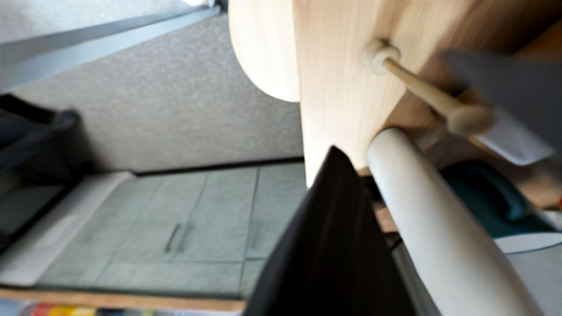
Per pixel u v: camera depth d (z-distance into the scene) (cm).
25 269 97.0
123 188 133.3
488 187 19.5
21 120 94.0
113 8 70.0
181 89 94.3
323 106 17.7
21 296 85.9
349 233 6.5
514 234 16.4
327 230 6.2
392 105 17.2
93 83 94.2
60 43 20.1
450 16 12.1
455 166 22.6
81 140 127.5
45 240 109.2
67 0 68.8
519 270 50.8
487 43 13.1
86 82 93.9
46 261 98.1
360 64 14.6
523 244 19.9
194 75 88.3
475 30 12.6
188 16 45.5
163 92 96.1
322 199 6.7
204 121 109.4
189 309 68.8
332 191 7.1
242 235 88.3
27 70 17.6
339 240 6.2
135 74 89.4
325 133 20.2
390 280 6.2
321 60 14.5
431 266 11.8
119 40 27.1
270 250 80.6
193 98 97.9
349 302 5.3
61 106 106.2
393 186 16.1
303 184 103.5
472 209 19.4
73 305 88.9
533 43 12.3
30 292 86.4
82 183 145.9
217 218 98.3
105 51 25.4
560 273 42.3
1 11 72.5
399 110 17.6
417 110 17.5
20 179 166.6
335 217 6.6
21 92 100.4
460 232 10.9
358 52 14.0
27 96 102.1
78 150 136.0
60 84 95.5
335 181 7.4
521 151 15.5
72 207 126.6
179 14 42.1
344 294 5.4
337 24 12.7
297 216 6.5
